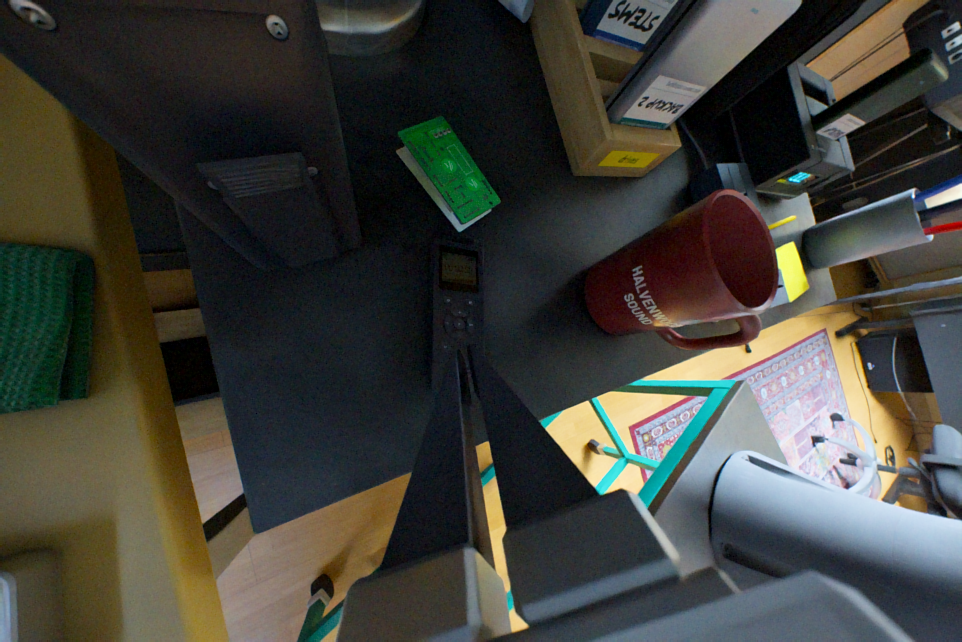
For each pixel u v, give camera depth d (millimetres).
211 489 664
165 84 58
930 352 1911
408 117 183
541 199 220
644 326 194
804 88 324
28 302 108
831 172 334
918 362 2124
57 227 121
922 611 267
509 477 52
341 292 154
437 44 198
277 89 68
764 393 1708
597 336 226
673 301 160
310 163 91
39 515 109
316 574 724
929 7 711
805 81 314
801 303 386
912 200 327
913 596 273
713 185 282
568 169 236
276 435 135
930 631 264
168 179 76
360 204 164
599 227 242
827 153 310
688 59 171
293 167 78
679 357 265
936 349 1888
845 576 310
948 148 1141
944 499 1445
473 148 200
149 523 121
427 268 175
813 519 345
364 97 172
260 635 667
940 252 2254
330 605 728
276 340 139
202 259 131
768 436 510
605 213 248
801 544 342
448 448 64
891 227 341
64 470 113
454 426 71
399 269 168
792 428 1793
